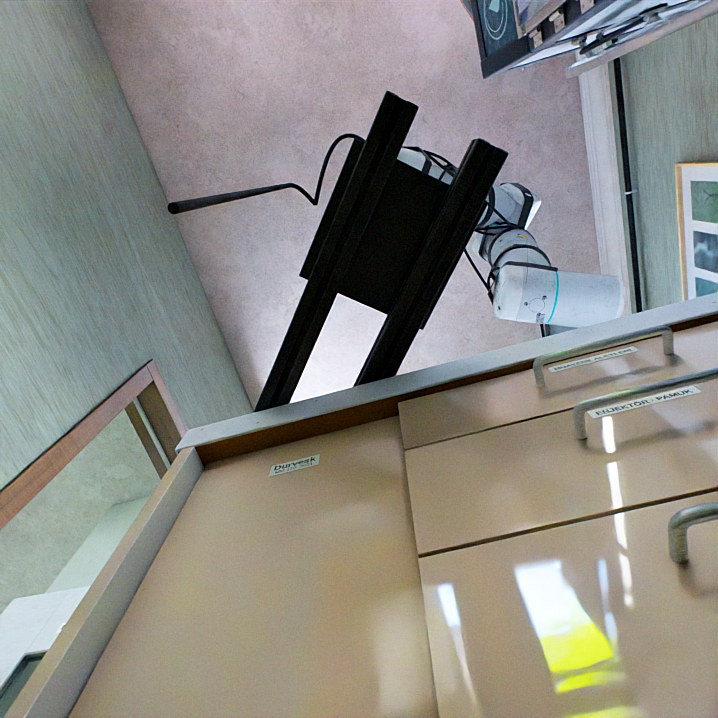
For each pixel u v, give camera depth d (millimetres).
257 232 2725
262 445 638
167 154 2580
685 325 583
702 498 345
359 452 566
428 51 2421
